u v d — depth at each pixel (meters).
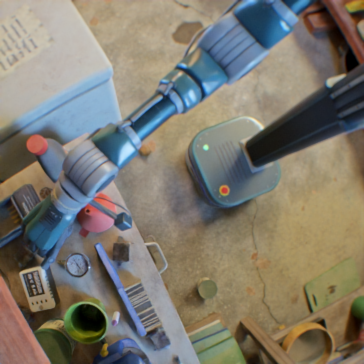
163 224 1.524
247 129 1.152
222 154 1.190
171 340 0.813
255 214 1.456
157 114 0.391
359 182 1.333
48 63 0.625
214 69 0.360
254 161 1.131
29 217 0.499
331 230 1.418
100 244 0.747
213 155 1.198
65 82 0.634
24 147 0.850
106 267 0.752
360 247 1.412
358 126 0.520
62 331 0.748
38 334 0.716
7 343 0.407
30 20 0.597
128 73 1.362
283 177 1.393
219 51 0.344
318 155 1.338
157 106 0.386
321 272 1.476
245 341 1.614
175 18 1.255
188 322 1.625
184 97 0.377
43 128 0.786
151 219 1.525
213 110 1.361
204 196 1.355
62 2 0.580
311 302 1.492
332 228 1.415
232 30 0.316
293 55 1.221
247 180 1.204
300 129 0.710
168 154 1.441
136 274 0.782
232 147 1.179
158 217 1.519
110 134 0.389
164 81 0.378
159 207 1.507
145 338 0.819
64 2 0.580
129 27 1.295
